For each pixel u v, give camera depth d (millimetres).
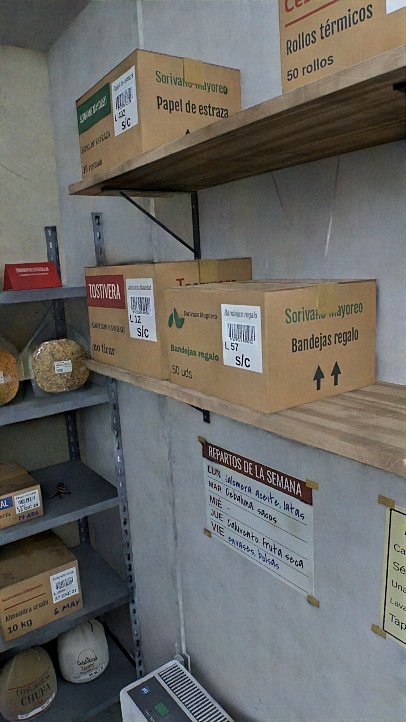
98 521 2251
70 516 1718
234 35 1075
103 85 1035
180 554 1656
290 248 1044
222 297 800
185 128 979
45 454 2145
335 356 813
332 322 799
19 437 2068
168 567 1745
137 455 1805
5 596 1649
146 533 1849
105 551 2241
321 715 1190
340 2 551
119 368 1157
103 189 1138
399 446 594
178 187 1193
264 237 1102
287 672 1276
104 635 2051
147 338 1031
